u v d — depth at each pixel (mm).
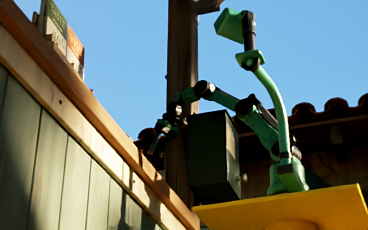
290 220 1726
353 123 4646
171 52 2475
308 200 1627
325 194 1597
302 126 4680
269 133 1929
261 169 5087
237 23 1758
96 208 1482
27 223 1203
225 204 1662
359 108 4562
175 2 2588
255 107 2011
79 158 1444
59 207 1323
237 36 1777
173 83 2403
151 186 1781
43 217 1257
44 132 1314
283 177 1696
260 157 5183
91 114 1468
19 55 1239
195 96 2169
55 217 1301
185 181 2195
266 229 1768
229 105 2098
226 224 1759
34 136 1274
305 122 4908
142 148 5059
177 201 1918
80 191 1423
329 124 4647
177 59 2450
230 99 2106
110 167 1558
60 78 1349
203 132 2217
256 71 1680
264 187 5008
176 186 2196
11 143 1192
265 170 5073
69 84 1371
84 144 1457
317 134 4806
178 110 2202
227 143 2184
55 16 1525
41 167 1281
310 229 1726
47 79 1330
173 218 1929
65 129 1403
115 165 1588
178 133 2294
